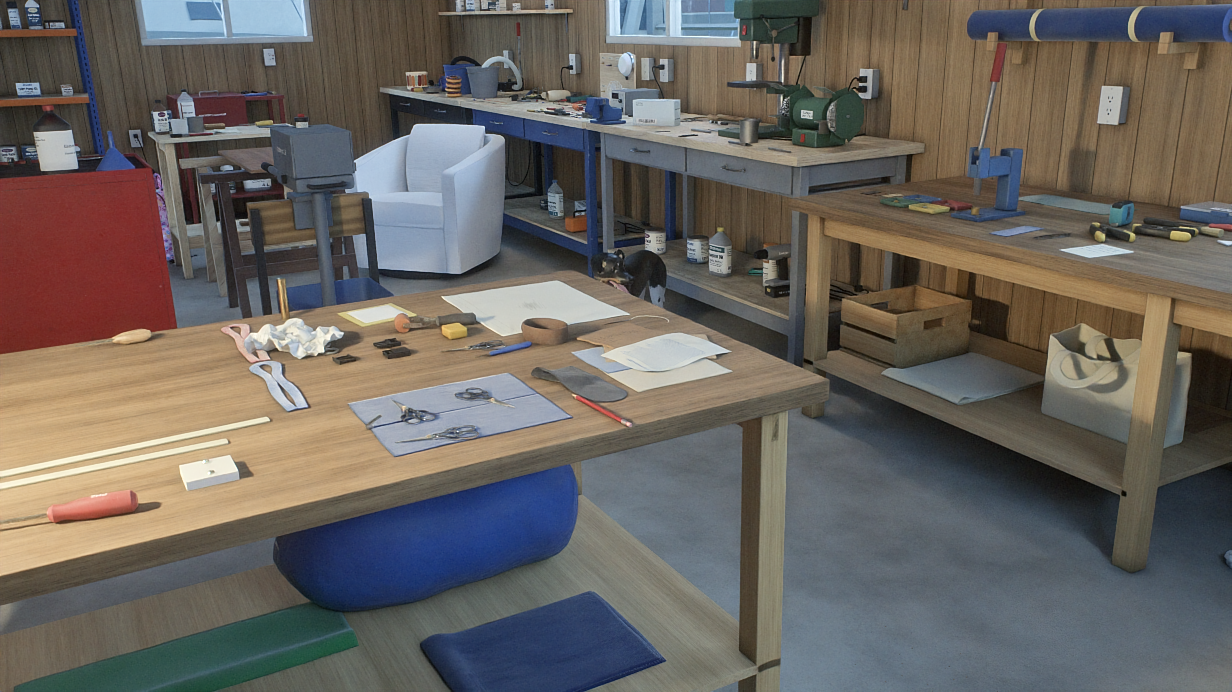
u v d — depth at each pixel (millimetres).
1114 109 3407
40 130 3277
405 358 2011
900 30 4214
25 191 3261
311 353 2022
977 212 3201
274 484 1479
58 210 3318
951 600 2626
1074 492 3192
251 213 3822
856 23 4423
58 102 6890
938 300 3852
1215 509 3073
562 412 1718
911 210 3359
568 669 2001
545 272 6032
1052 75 3638
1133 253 2720
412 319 2214
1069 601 2615
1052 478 3288
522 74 7399
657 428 1686
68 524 1377
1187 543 2885
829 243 3629
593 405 1732
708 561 2831
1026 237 2934
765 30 4396
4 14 6981
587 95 6543
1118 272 2564
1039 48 3666
